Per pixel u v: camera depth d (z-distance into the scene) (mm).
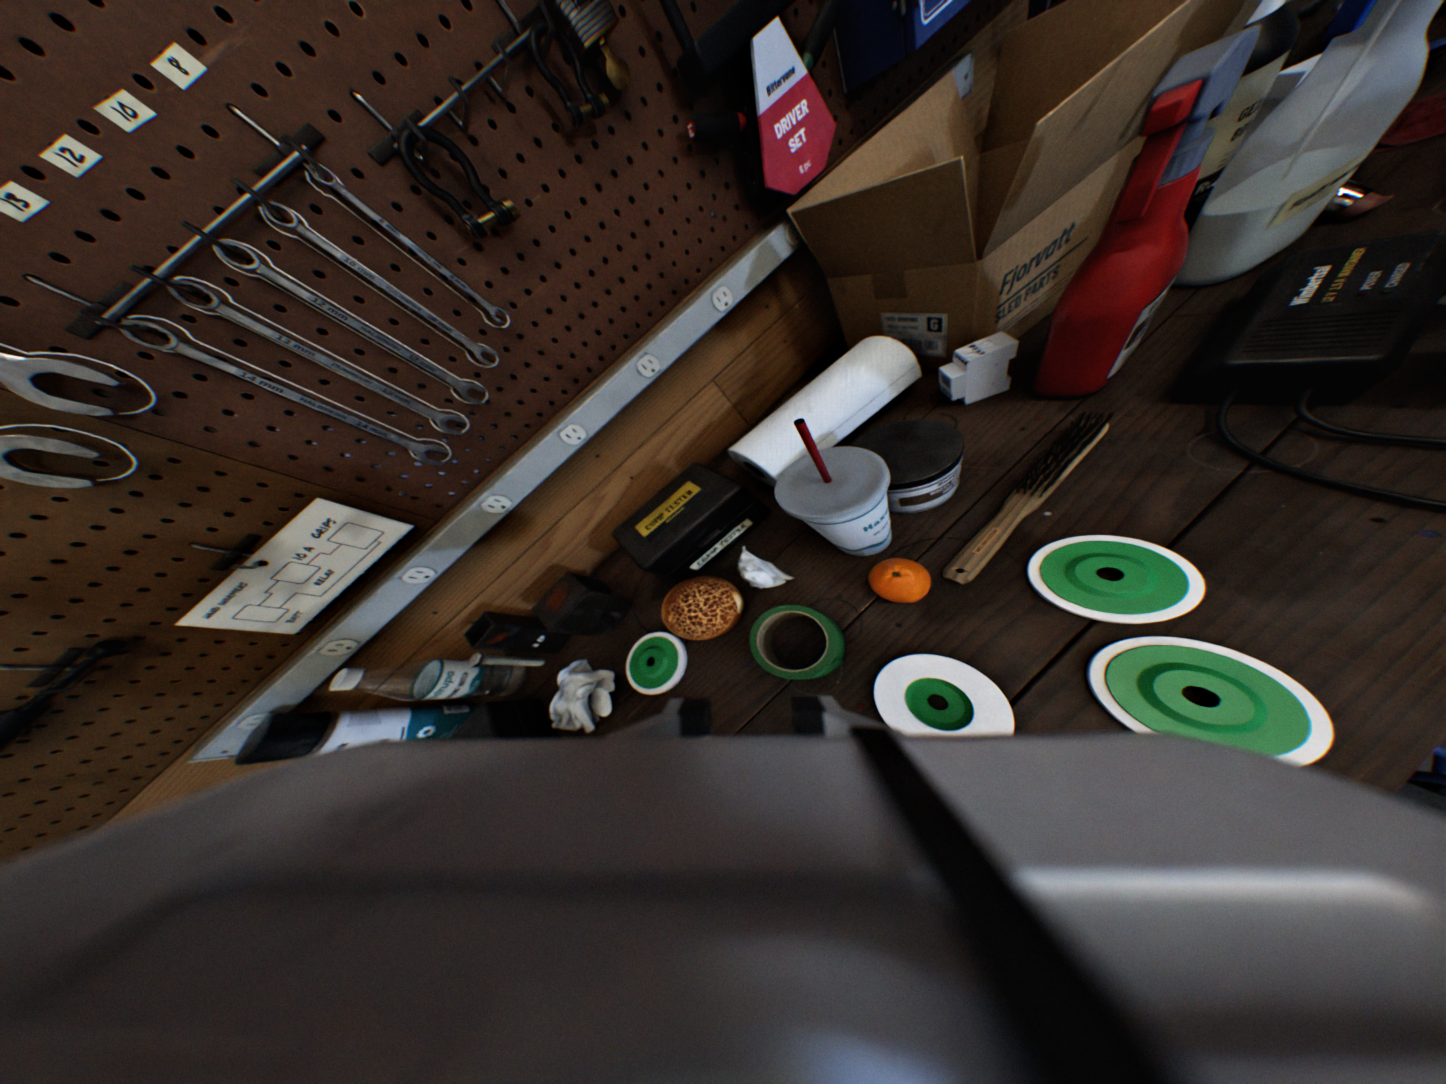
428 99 268
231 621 371
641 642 481
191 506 322
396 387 351
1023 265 373
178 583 344
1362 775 190
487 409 405
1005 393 429
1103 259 274
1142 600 263
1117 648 257
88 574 308
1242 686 219
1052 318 323
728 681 399
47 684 333
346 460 361
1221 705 217
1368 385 257
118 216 240
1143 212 229
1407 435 250
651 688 432
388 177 278
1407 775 185
